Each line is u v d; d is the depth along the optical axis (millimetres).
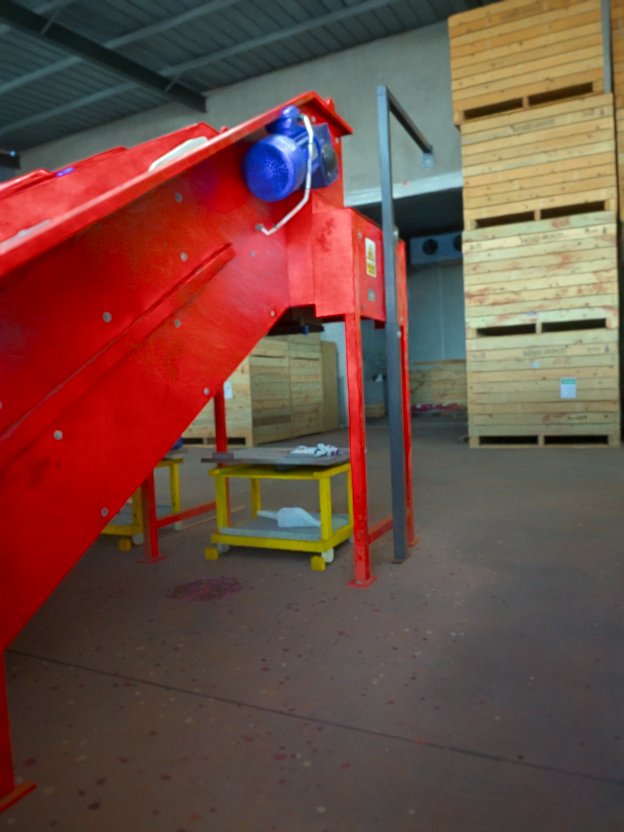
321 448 2625
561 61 6376
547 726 1290
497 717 1336
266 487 4769
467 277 6949
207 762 1218
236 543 2733
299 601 2148
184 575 2517
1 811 1077
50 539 1320
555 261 6533
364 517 2294
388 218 2532
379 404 15508
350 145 11375
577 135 6395
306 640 1807
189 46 10608
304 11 9784
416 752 1222
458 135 10504
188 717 1395
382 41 10990
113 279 1504
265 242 2206
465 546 2778
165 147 2506
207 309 1872
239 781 1152
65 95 12132
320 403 10386
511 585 2212
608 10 9374
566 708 1357
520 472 4962
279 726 1342
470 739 1257
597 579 2228
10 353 1235
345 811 1056
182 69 11191
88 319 1428
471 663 1606
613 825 984
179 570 2593
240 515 3715
